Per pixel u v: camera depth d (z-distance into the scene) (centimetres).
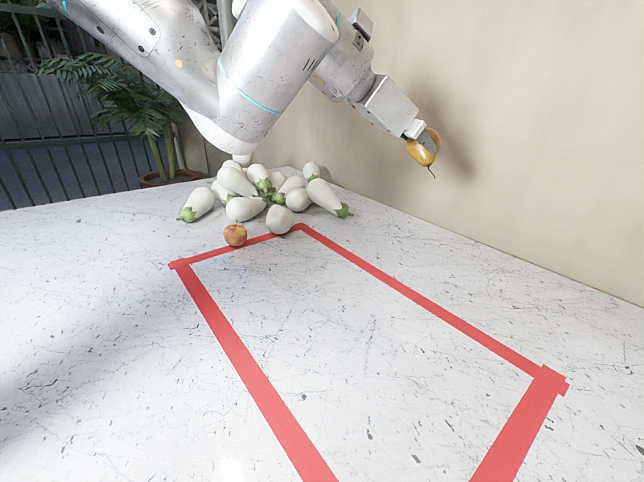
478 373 45.5
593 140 63.4
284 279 65.0
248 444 35.6
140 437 35.8
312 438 36.4
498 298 61.8
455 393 42.4
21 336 48.6
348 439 36.5
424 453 35.4
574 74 62.8
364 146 115.3
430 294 62.2
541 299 62.1
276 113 39.0
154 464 33.4
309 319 54.4
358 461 34.4
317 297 60.0
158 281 62.8
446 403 41.0
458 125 84.8
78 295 58.0
